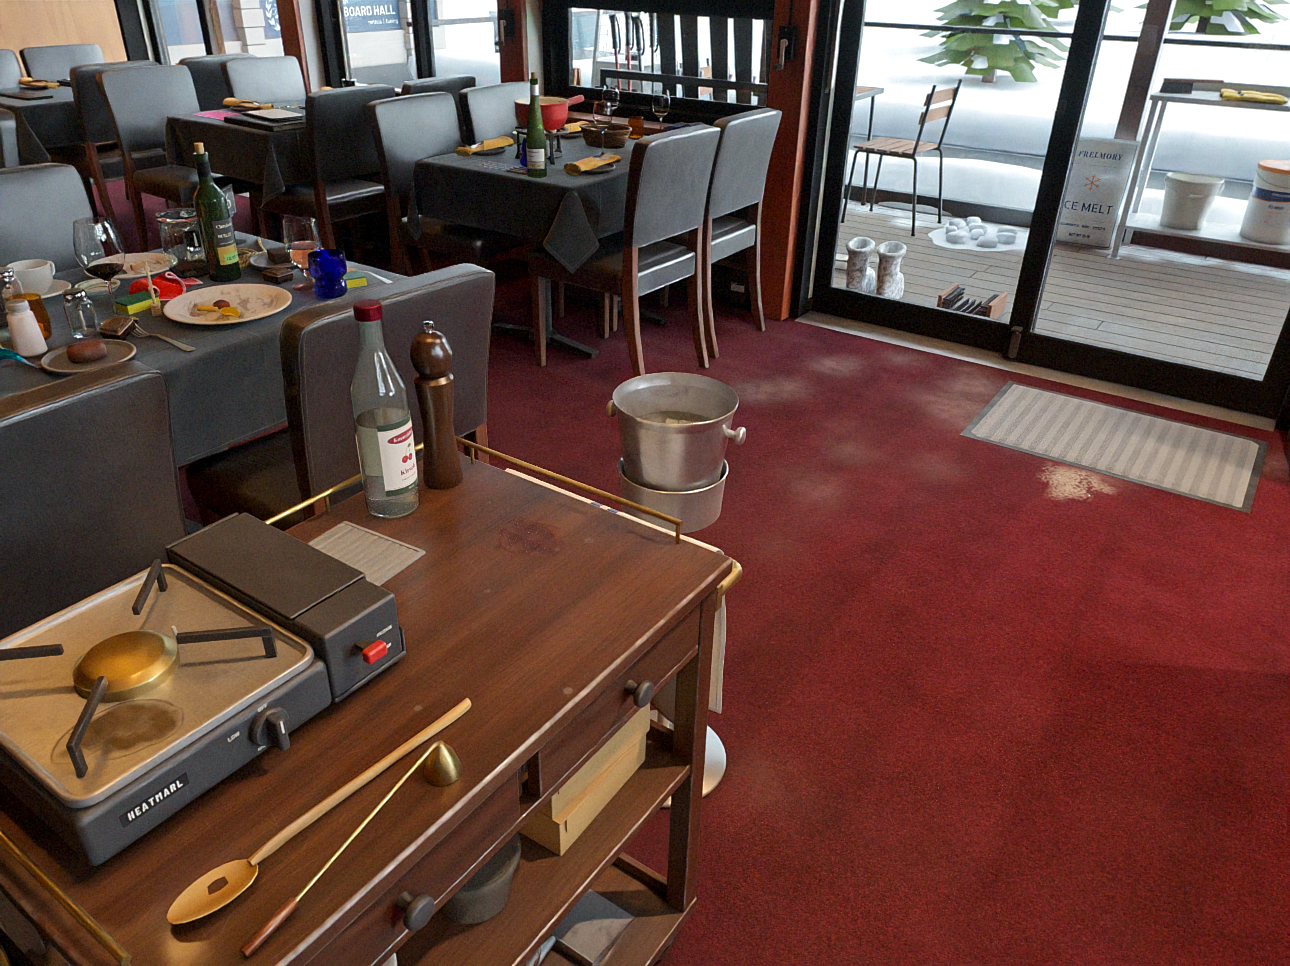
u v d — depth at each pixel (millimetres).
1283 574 2608
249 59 5063
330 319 1604
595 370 3797
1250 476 3096
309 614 936
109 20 6317
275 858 800
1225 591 2534
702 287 3809
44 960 1072
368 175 4705
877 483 3022
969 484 3025
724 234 3853
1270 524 2838
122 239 5089
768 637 2336
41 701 855
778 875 1735
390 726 937
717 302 4551
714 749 1986
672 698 1439
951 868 1754
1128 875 1746
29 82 5233
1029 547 2708
